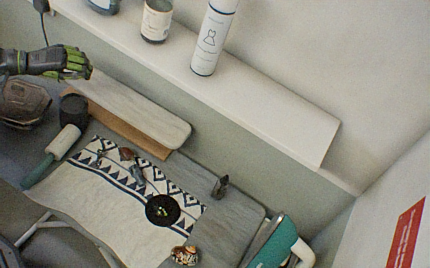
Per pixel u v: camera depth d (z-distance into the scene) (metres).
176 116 1.244
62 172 1.148
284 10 0.888
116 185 1.171
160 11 0.887
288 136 0.911
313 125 0.954
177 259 1.060
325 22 0.861
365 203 1.022
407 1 0.761
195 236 1.146
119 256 1.054
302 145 0.906
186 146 1.349
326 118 0.981
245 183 1.322
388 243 0.746
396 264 0.660
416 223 0.680
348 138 1.018
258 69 1.018
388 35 0.816
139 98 1.244
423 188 0.744
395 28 0.801
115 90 1.236
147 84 1.250
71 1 0.976
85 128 1.253
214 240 1.155
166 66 0.935
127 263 1.049
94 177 1.165
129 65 1.235
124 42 0.943
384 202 0.895
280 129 0.917
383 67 0.861
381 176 1.029
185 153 1.375
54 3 0.957
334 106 0.979
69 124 1.188
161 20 0.907
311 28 0.884
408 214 0.732
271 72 1.005
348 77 0.914
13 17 1.360
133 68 1.235
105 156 1.217
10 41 1.455
